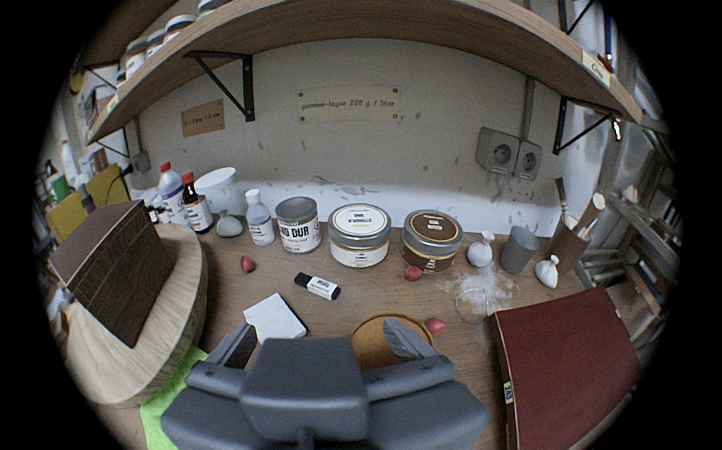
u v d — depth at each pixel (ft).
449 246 0.967
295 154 1.291
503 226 1.406
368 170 1.308
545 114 0.846
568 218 0.939
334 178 1.364
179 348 0.441
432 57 0.849
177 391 0.376
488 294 0.928
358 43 0.854
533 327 0.541
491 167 1.022
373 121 1.122
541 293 0.858
